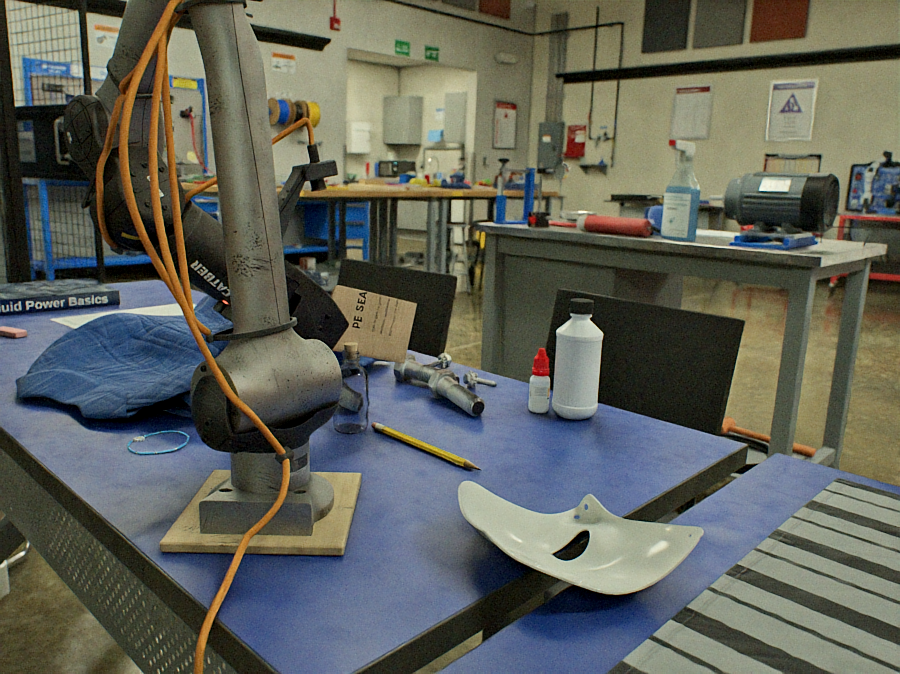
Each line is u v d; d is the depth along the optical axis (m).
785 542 0.601
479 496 0.615
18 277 3.455
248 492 0.587
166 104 0.547
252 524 0.569
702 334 1.332
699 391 1.324
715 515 0.647
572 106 10.259
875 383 3.913
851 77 7.783
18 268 3.436
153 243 0.704
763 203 2.078
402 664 0.459
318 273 5.217
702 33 8.790
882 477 2.657
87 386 0.900
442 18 9.263
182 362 0.999
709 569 0.557
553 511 0.645
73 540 1.113
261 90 0.563
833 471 0.754
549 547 0.575
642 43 9.347
